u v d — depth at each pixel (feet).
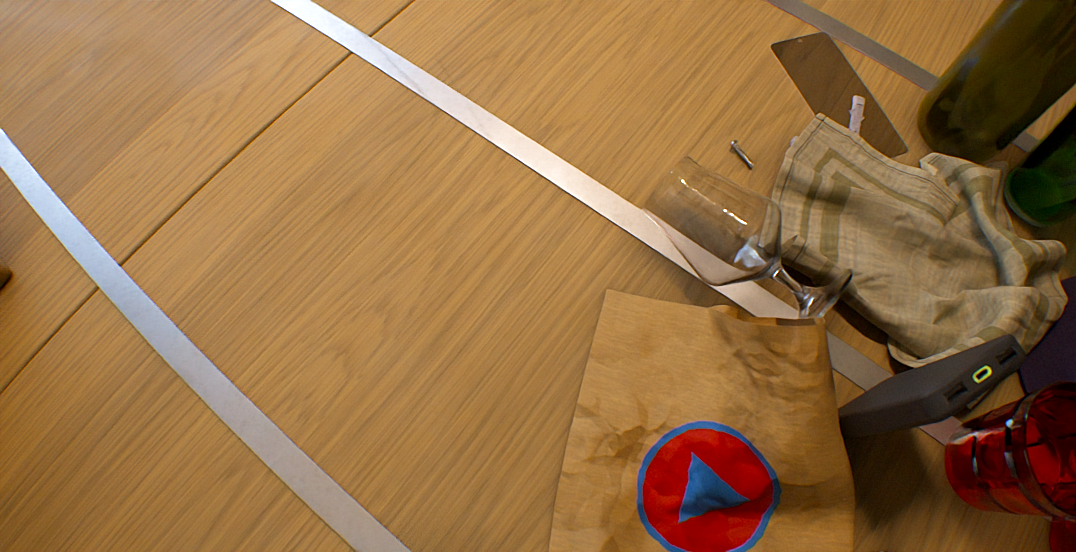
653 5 1.879
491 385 1.386
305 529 1.257
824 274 1.403
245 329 1.445
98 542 1.233
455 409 1.364
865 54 1.796
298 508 1.275
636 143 1.661
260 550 1.238
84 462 1.307
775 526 1.242
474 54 1.797
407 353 1.419
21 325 1.447
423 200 1.590
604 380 1.366
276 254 1.528
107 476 1.295
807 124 1.687
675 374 1.357
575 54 1.795
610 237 1.542
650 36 1.824
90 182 1.627
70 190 1.617
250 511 1.271
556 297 1.475
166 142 1.679
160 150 1.668
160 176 1.631
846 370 1.389
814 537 1.223
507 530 1.259
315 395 1.378
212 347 1.426
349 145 1.664
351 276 1.501
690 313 1.363
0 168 1.657
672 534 1.234
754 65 1.776
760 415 1.189
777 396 1.154
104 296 1.481
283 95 1.741
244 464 1.313
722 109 1.708
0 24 1.930
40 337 1.434
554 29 1.837
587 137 1.670
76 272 1.510
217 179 1.623
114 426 1.343
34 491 1.274
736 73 1.763
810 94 1.731
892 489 1.280
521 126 1.687
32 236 1.557
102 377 1.392
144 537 1.242
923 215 1.521
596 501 1.242
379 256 1.523
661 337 1.398
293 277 1.501
